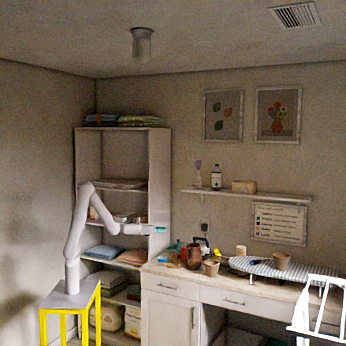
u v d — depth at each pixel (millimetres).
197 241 3162
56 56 2509
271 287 2420
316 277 1965
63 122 3172
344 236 2618
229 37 1972
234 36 1951
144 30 1810
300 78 2658
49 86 3008
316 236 2706
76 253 2385
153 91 3228
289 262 2576
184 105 3103
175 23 1734
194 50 2286
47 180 3047
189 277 2574
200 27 1794
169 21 1704
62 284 2571
